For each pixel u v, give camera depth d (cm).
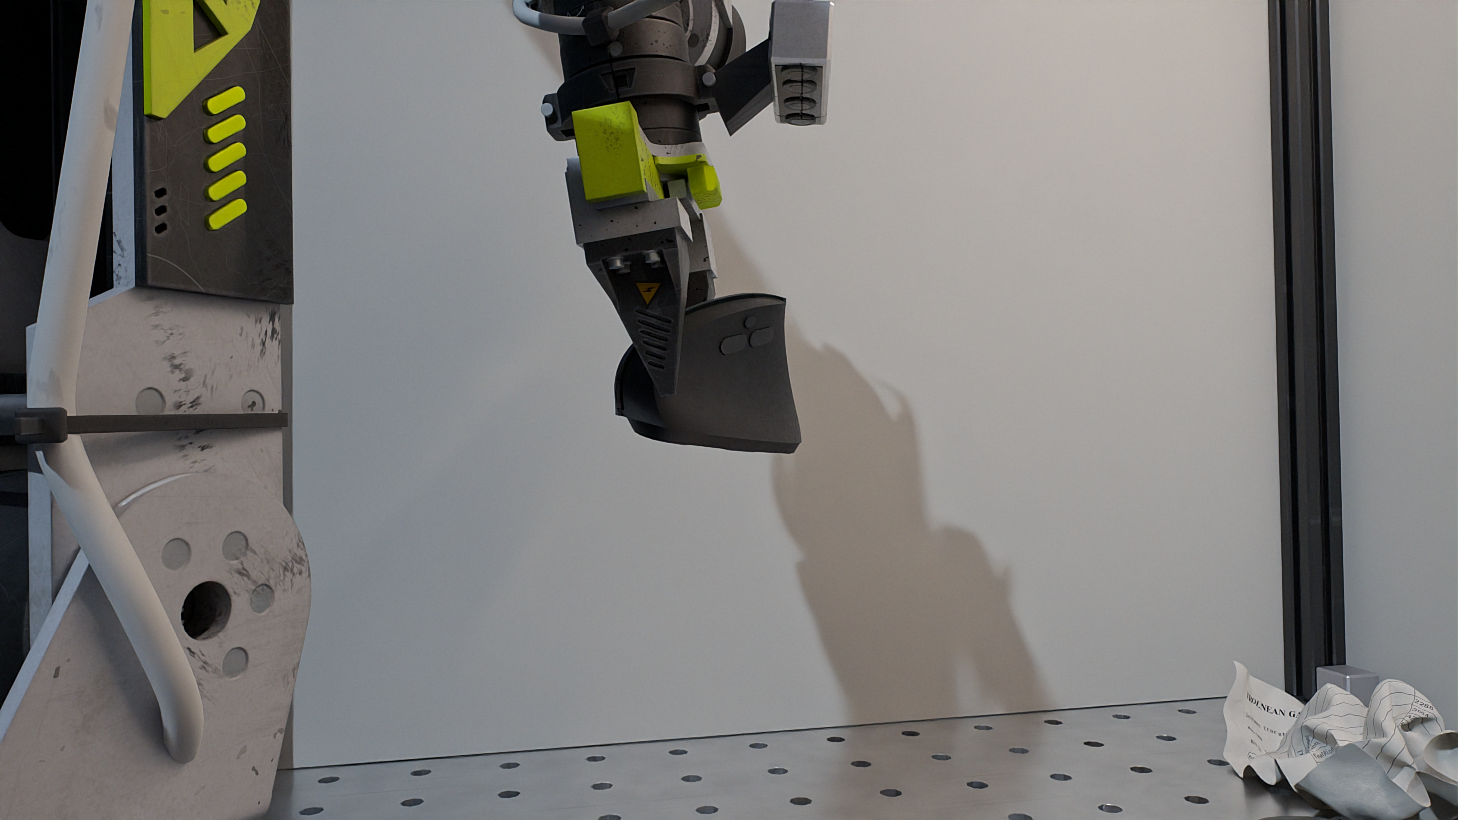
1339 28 74.2
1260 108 77.0
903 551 70.1
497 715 64.1
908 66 71.1
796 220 69.0
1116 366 73.9
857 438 69.6
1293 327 75.8
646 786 57.8
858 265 69.9
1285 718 63.4
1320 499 74.6
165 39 19.6
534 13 43.2
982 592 71.2
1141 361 74.3
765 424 45.5
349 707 62.2
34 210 23.4
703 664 66.9
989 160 72.2
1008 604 71.6
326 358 62.4
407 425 63.3
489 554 64.2
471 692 63.8
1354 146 73.0
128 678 18.6
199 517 20.1
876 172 70.4
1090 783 57.4
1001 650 71.4
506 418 64.6
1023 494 72.1
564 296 65.6
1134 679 73.6
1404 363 69.0
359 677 62.4
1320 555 73.7
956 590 70.8
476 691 63.8
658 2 39.8
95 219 17.3
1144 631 73.8
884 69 70.7
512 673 64.3
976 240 71.8
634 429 43.4
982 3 72.4
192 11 20.2
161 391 19.9
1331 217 74.6
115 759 18.3
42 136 23.6
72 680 17.6
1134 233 74.5
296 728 61.5
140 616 17.9
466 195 64.5
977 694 71.0
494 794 56.8
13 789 16.6
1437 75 66.4
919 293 70.8
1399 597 69.5
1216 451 75.5
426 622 63.3
